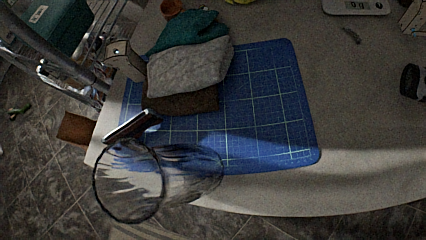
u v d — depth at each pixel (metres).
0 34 0.388
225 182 0.233
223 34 0.395
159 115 0.299
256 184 0.225
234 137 0.279
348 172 0.206
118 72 0.400
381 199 0.162
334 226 0.553
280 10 0.447
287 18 0.428
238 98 0.325
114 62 0.308
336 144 0.241
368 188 0.180
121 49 0.318
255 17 0.446
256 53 0.381
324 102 0.292
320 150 0.241
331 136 0.251
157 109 0.307
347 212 0.165
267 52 0.378
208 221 0.681
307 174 0.221
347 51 0.345
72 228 0.596
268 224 0.635
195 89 0.288
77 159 0.941
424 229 0.361
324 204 0.183
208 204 0.211
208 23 0.383
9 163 0.845
